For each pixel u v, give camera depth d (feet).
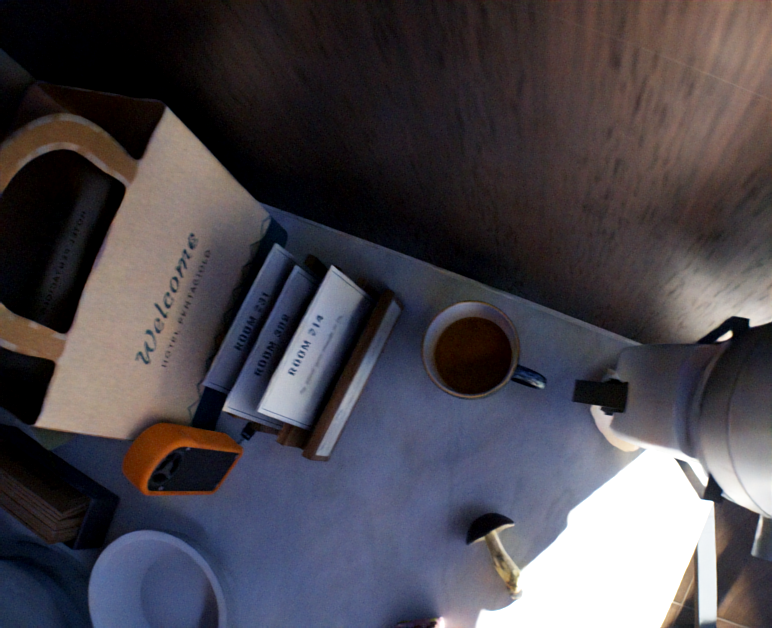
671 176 0.762
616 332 1.549
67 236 1.490
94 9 0.961
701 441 0.762
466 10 0.630
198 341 1.495
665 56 0.559
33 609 1.590
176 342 1.406
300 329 1.410
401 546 1.545
